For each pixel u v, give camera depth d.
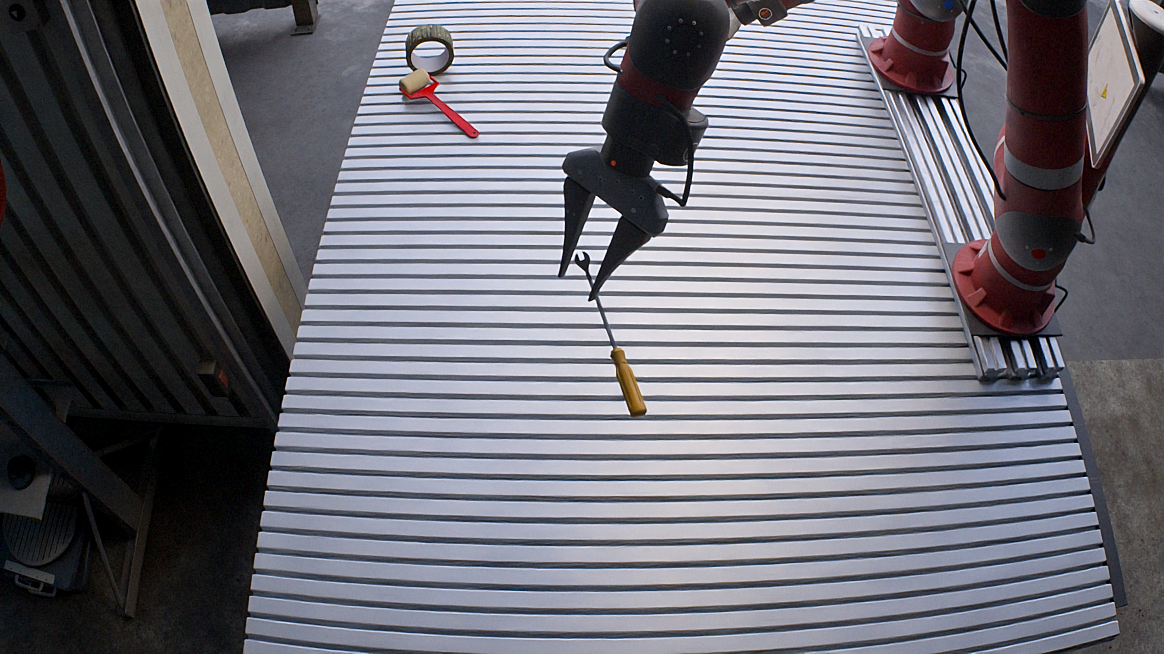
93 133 1.086
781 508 1.073
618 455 1.115
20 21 0.819
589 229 1.354
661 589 1.013
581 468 1.099
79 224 1.265
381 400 1.147
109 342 1.603
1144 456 1.970
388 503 1.054
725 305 1.272
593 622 0.973
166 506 1.790
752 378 1.197
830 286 1.304
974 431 1.164
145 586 1.658
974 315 1.222
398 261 1.305
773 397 1.182
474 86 1.570
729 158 1.473
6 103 0.996
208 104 1.194
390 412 1.138
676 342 1.229
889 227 1.393
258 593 0.974
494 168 1.441
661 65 0.723
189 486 1.829
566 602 0.987
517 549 1.026
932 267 1.341
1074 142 0.755
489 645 0.948
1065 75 0.698
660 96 0.744
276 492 1.051
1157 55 0.777
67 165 1.136
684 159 0.781
